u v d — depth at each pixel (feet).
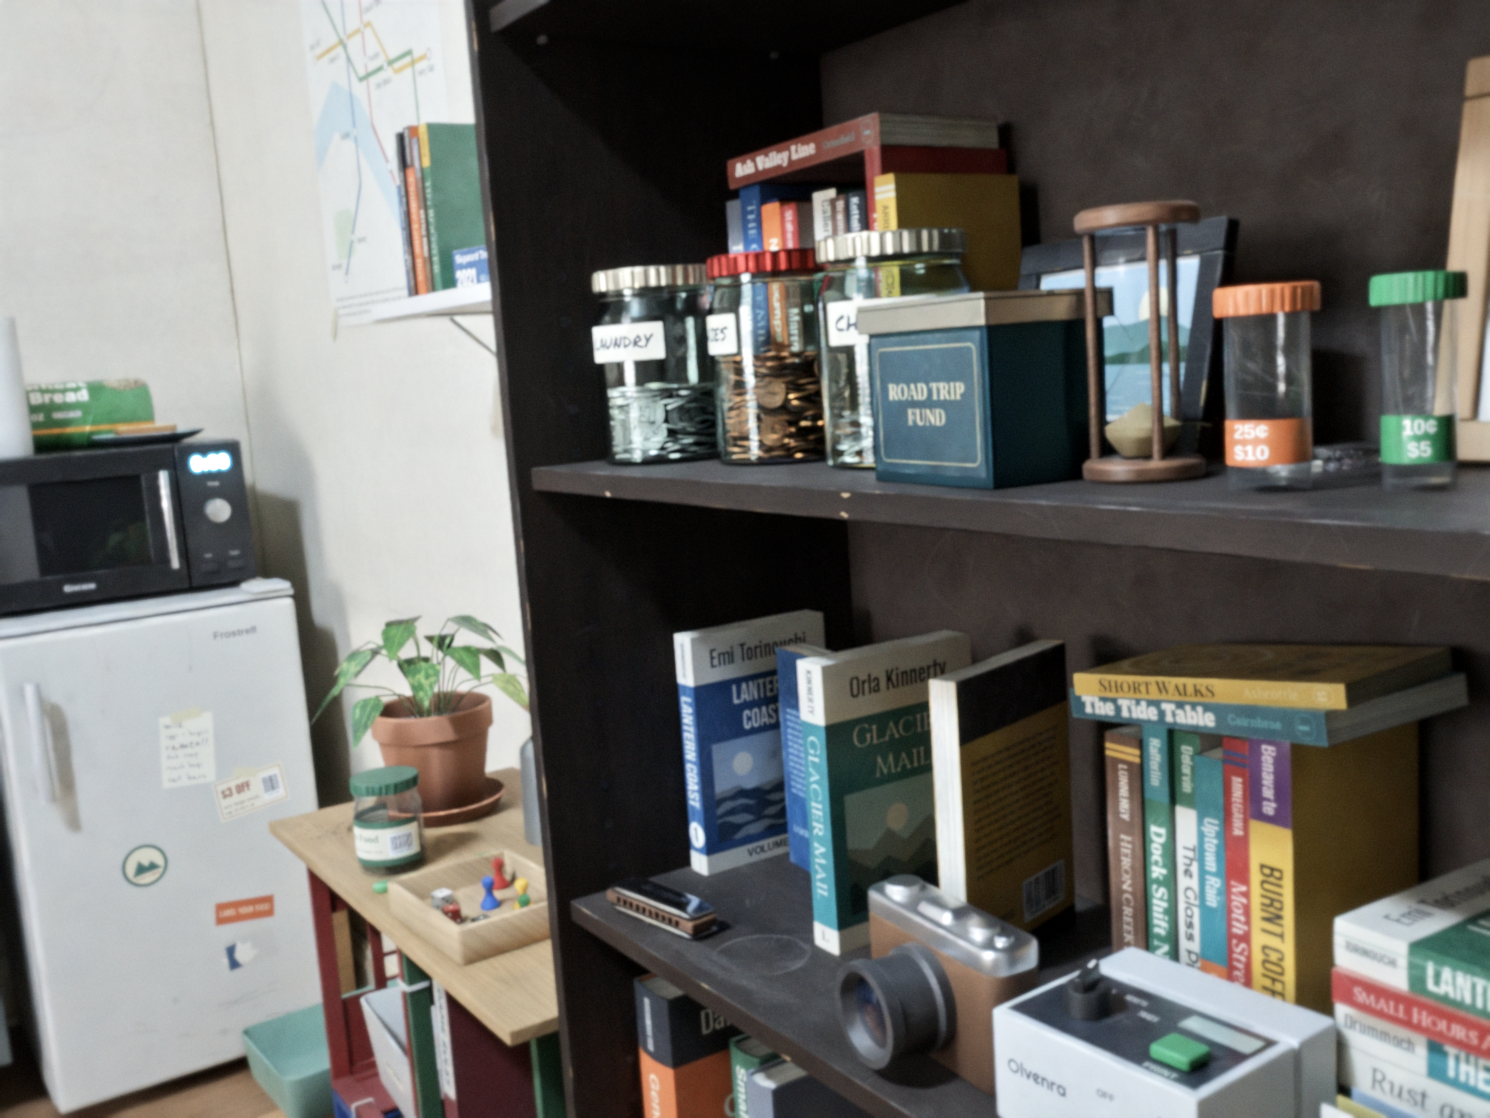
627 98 3.493
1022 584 3.416
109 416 8.553
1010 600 3.459
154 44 9.274
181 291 9.487
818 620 3.822
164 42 9.305
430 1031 4.832
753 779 3.749
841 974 2.648
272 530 9.646
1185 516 1.802
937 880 3.296
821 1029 2.814
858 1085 2.604
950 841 2.893
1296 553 1.673
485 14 3.280
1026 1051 2.355
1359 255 2.572
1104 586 3.197
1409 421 1.798
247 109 8.792
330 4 7.281
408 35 6.475
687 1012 3.582
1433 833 2.605
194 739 7.947
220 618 7.977
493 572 6.527
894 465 2.428
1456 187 2.097
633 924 3.406
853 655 3.146
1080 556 3.245
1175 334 2.222
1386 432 1.828
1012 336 2.192
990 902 2.957
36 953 7.608
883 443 2.449
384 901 4.724
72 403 8.435
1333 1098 2.300
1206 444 2.459
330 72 7.420
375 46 6.825
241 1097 8.046
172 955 7.976
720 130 3.643
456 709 5.817
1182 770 2.597
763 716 3.750
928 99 3.460
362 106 7.088
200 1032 8.096
